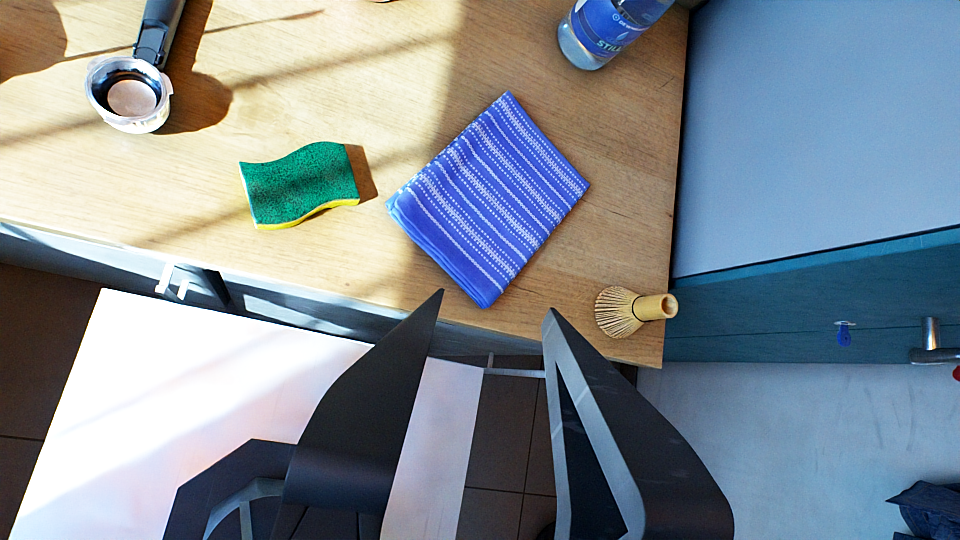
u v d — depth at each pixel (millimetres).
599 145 708
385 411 107
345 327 1064
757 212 633
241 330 605
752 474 1219
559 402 148
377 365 119
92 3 492
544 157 655
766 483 1182
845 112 559
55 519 511
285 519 92
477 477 1486
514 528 1504
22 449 1104
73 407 532
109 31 494
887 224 491
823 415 1104
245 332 607
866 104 540
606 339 659
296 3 572
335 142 535
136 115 464
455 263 573
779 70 657
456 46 645
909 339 784
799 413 1153
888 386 1006
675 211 771
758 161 651
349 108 576
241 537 500
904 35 522
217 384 586
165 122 500
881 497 970
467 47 651
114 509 531
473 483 1479
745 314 809
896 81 517
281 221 501
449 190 594
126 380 553
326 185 526
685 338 1106
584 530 133
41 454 515
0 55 457
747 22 732
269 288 679
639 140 739
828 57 596
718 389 1368
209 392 582
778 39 672
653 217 725
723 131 721
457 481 675
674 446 116
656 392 1572
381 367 119
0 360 1115
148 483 546
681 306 831
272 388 608
